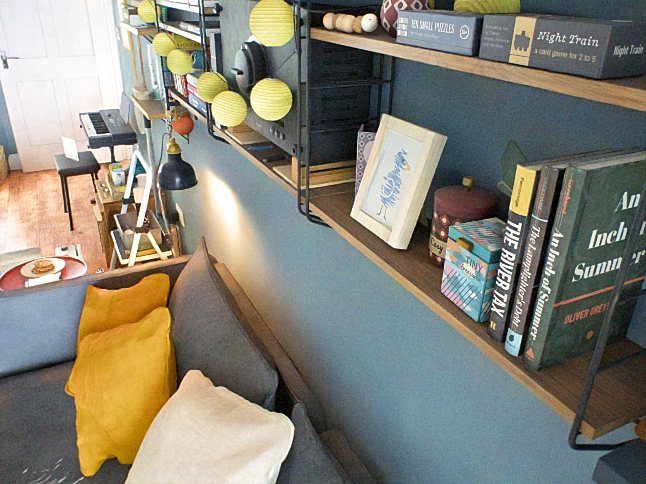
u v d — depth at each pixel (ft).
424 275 2.343
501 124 2.381
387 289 3.561
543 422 2.487
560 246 1.581
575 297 1.691
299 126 2.994
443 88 2.686
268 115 3.103
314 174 3.280
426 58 1.922
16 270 8.755
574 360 1.829
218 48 4.281
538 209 1.628
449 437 3.219
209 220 7.910
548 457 2.499
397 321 3.520
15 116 15.559
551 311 1.669
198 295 5.293
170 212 10.961
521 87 2.243
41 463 4.967
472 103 2.521
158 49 5.534
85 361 5.198
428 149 2.382
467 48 1.737
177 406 4.062
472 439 3.012
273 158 3.753
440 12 1.915
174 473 3.620
